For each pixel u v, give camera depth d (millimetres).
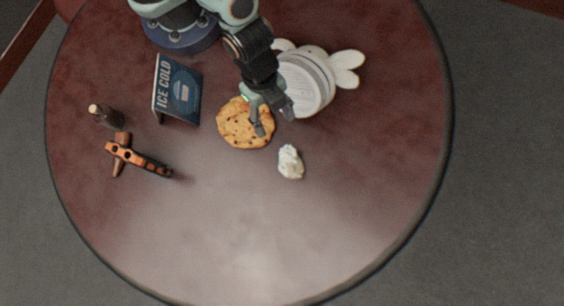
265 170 861
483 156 1603
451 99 782
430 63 811
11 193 2346
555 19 1660
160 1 868
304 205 815
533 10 1688
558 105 1575
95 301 1978
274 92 651
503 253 1504
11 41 2515
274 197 839
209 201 884
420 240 1593
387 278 1595
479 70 1692
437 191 749
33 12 2531
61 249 2125
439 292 1532
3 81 2585
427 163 763
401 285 1574
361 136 815
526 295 1456
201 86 969
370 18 878
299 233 803
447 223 1580
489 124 1627
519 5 1705
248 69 616
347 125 830
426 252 1577
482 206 1560
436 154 763
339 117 840
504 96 1638
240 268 823
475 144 1623
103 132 1034
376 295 1592
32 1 2500
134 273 897
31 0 2493
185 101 926
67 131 1075
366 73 847
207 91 963
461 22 1768
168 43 989
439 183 750
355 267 755
